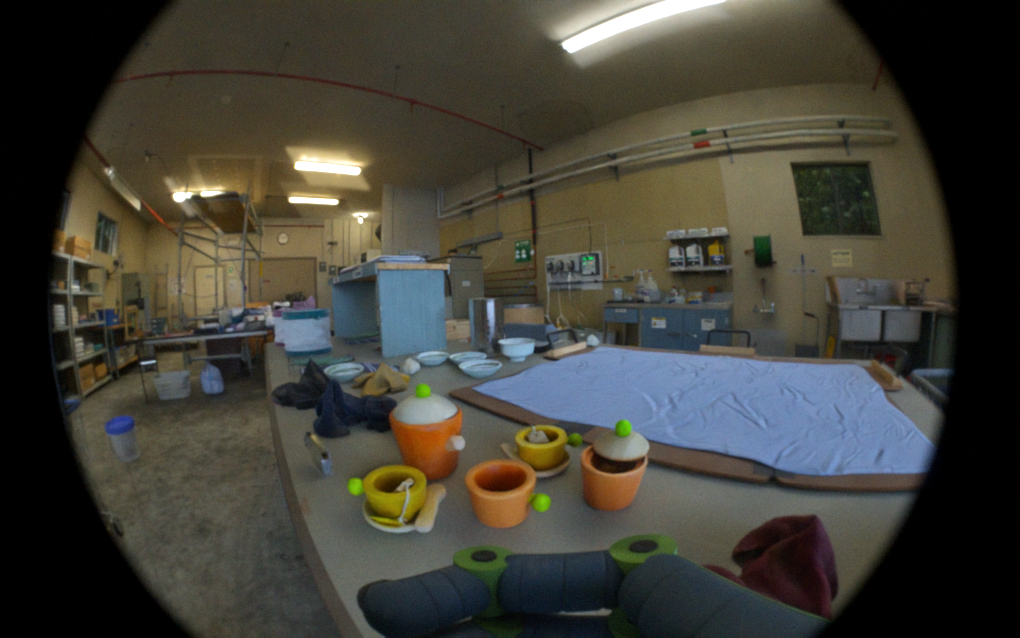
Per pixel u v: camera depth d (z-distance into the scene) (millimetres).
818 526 73
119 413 1234
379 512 196
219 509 881
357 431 381
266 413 2262
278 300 6760
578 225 4105
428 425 263
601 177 3772
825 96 1422
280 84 2027
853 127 1274
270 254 6552
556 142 4228
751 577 88
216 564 543
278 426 361
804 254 2063
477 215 5624
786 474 177
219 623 282
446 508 232
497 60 2369
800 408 289
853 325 1379
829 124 1509
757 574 87
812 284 2021
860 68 780
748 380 452
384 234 5729
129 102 852
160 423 1453
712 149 2657
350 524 194
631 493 210
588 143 3842
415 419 266
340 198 6137
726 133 2467
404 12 1578
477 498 202
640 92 2754
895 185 1025
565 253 4300
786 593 60
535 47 2168
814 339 2019
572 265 4085
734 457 237
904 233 1043
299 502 207
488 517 203
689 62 2023
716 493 201
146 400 1709
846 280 1692
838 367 387
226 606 376
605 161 3696
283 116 2610
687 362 640
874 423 167
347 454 314
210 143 2474
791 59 1339
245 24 1058
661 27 1646
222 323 2890
